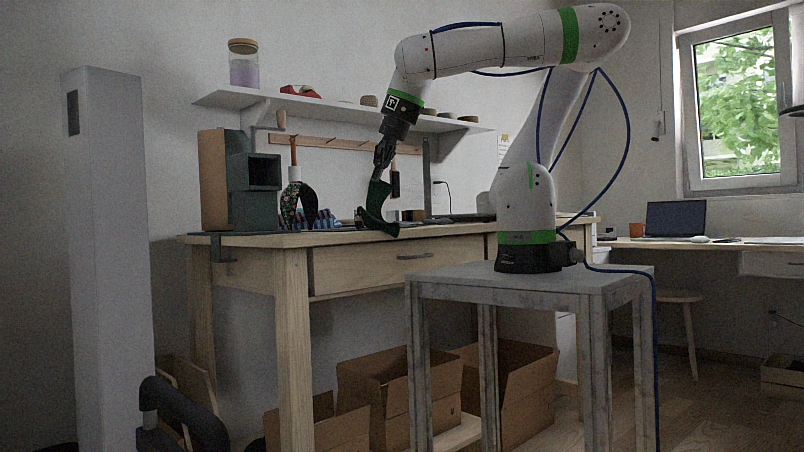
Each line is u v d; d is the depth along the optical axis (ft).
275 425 4.579
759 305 9.077
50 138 4.629
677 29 9.955
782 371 7.623
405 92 4.149
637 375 3.795
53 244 4.636
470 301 3.517
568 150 11.074
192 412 1.968
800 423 6.836
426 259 4.804
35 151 4.551
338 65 6.856
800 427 6.716
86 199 2.856
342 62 6.903
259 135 6.050
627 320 10.861
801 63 8.774
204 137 4.846
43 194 4.588
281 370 3.880
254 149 4.517
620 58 10.738
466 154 8.689
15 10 4.463
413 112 4.220
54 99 4.653
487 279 3.415
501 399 7.759
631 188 10.680
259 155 4.379
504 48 3.682
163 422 4.169
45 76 4.607
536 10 10.249
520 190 3.638
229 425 5.760
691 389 8.238
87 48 4.837
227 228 4.869
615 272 3.456
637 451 3.818
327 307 6.694
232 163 4.456
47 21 4.622
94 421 2.904
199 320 5.242
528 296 3.225
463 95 8.650
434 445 5.328
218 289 5.689
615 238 9.581
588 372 2.982
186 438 4.162
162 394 2.218
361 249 4.268
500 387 7.763
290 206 4.922
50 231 4.621
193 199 5.508
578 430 6.875
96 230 2.846
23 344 4.477
